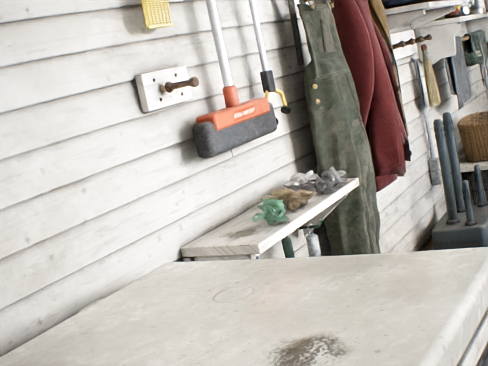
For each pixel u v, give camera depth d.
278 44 1.945
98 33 1.355
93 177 1.324
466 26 3.713
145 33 1.474
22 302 1.148
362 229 1.940
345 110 1.924
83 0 1.323
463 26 3.653
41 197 1.210
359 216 1.937
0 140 1.136
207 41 1.670
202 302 1.064
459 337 0.797
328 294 0.982
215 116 1.531
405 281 0.961
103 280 1.312
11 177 1.151
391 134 2.123
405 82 2.792
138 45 1.462
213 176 1.643
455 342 0.783
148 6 1.415
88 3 1.333
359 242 1.946
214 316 0.993
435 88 2.845
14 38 1.175
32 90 1.202
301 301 0.979
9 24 1.172
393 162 2.135
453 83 3.079
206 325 0.964
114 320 1.060
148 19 1.490
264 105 1.704
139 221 1.414
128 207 1.397
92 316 1.099
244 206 1.735
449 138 2.759
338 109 1.909
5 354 0.991
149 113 1.464
